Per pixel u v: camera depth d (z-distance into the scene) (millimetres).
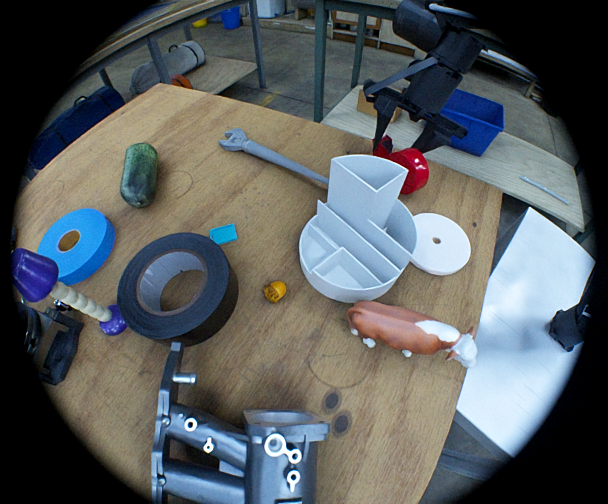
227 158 473
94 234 356
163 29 1202
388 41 2577
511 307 378
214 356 292
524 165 1357
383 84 316
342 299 316
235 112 558
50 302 325
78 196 435
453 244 353
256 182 438
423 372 279
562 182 1296
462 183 434
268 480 173
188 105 584
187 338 273
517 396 310
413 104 342
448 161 1357
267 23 3113
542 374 321
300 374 282
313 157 470
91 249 342
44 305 323
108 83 1703
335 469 233
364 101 1547
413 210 402
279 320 314
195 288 337
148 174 395
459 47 256
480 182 435
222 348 297
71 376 274
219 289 284
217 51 2752
